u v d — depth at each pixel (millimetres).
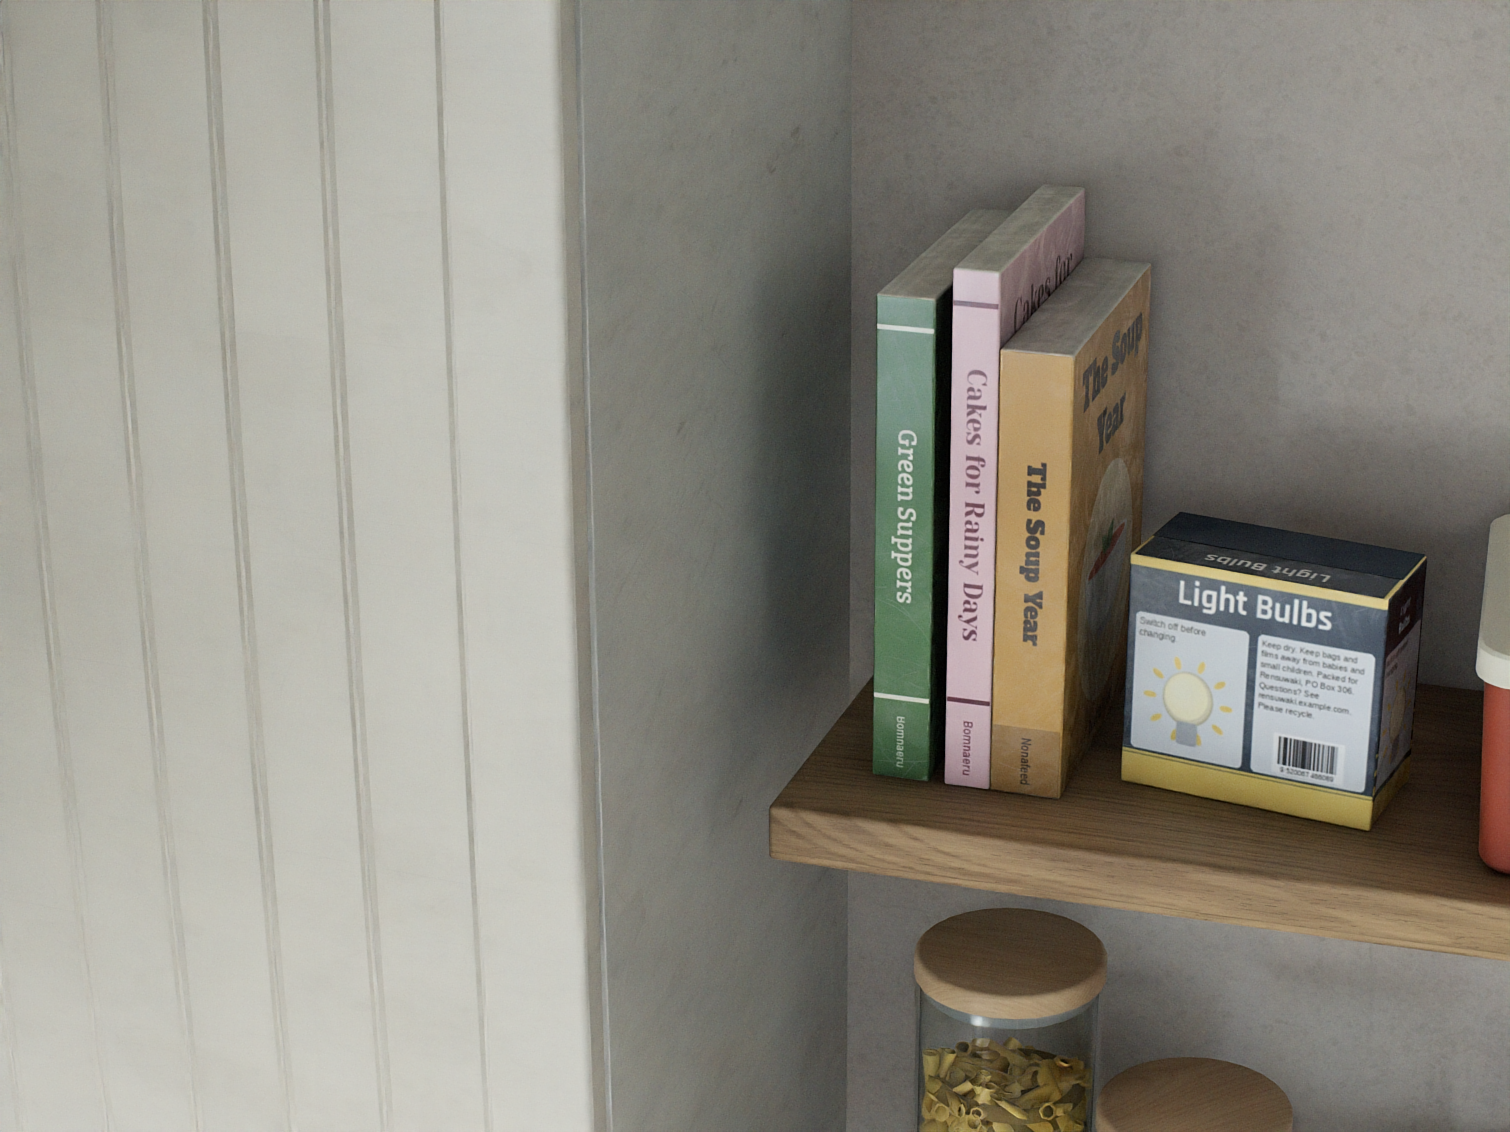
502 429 1208
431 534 1236
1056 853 1345
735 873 1468
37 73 1222
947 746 1399
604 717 1271
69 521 1295
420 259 1193
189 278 1232
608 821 1290
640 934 1345
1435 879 1308
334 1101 1359
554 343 1187
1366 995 1586
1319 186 1443
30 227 1249
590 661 1252
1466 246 1429
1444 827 1357
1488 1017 1566
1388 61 1410
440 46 1160
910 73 1492
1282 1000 1603
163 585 1290
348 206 1195
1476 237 1425
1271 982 1602
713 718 1409
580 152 1177
